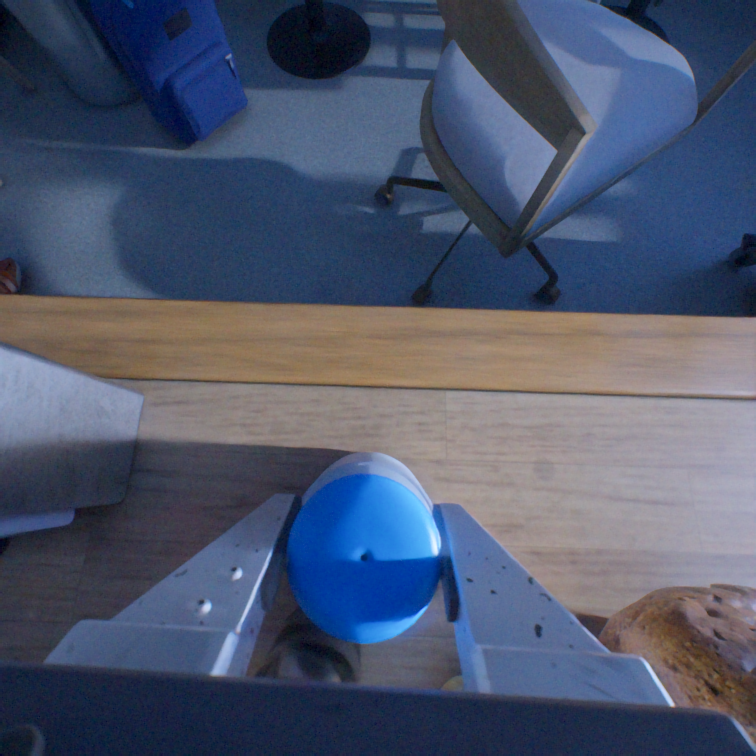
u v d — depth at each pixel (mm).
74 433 158
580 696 57
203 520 191
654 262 1258
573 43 757
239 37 1532
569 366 212
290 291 1229
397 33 1538
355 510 89
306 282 1238
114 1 1011
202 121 1285
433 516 106
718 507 193
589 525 190
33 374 138
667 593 146
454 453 200
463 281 1239
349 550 86
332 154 1376
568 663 62
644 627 132
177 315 221
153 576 184
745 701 103
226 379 212
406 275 1245
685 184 1341
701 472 197
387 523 88
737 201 1322
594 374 211
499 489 195
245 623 71
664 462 198
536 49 507
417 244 1276
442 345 216
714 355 214
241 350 215
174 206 1316
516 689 58
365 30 1529
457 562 85
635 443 201
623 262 1258
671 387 209
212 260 1259
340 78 1473
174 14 1064
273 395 208
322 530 88
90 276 1243
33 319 220
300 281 1239
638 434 202
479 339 217
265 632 178
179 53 1144
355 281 1239
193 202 1320
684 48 1516
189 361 213
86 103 1439
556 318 220
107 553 187
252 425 204
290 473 197
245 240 1280
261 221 1300
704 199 1325
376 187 1337
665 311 1211
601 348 215
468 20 571
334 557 86
